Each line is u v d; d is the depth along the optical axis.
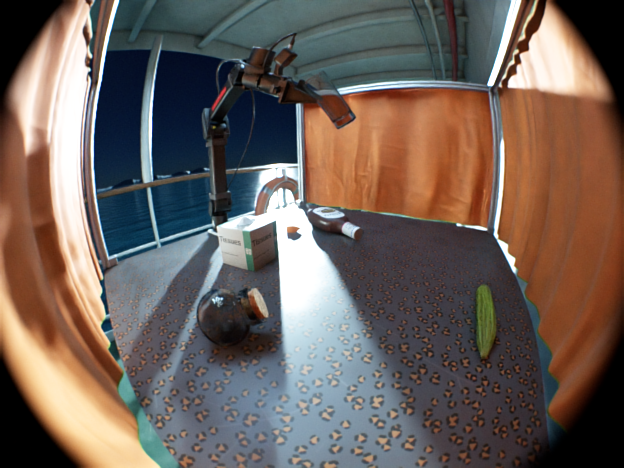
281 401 0.182
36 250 0.062
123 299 0.327
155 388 0.162
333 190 1.133
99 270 0.379
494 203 0.640
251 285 0.427
